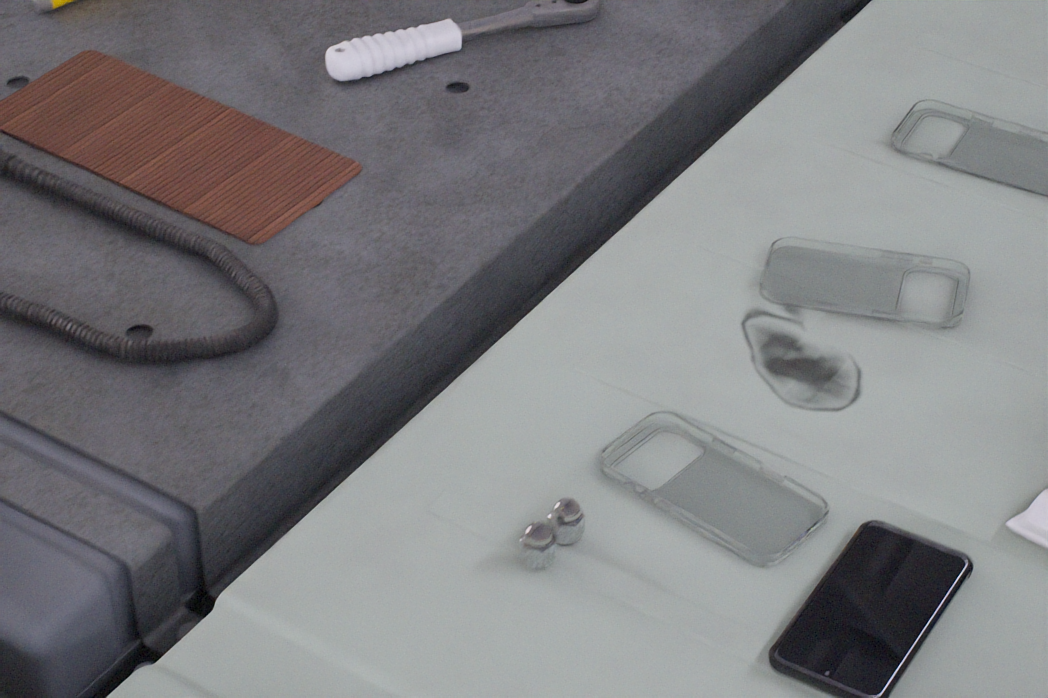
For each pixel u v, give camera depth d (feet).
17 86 6.406
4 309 5.532
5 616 4.829
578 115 6.270
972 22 6.711
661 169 6.450
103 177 6.026
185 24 6.634
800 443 5.250
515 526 5.031
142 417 5.278
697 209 5.971
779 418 5.324
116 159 6.079
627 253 5.820
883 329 5.584
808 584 4.901
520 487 5.135
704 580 4.909
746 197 6.014
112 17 6.663
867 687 4.621
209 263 5.738
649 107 6.303
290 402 5.322
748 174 6.097
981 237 5.881
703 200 6.003
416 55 6.431
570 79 6.412
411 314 5.583
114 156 6.090
